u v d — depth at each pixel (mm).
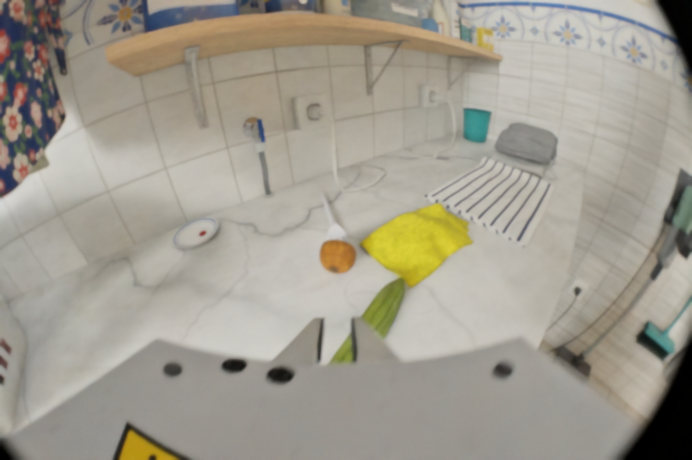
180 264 392
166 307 304
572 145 549
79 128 309
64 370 172
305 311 292
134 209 438
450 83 824
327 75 560
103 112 329
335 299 304
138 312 292
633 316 321
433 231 354
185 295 326
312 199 552
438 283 299
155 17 227
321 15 303
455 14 554
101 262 406
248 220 503
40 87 161
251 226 481
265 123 533
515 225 360
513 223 367
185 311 298
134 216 443
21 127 128
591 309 542
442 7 514
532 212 386
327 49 528
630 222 367
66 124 288
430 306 270
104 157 363
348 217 471
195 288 339
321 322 125
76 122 301
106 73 302
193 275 365
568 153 574
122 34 286
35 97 151
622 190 388
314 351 94
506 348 52
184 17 247
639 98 231
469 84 865
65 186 325
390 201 506
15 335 151
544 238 322
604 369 409
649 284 241
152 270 380
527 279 262
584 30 323
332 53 539
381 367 57
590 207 532
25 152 137
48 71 177
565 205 390
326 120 575
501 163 578
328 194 565
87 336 236
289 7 325
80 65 261
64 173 316
